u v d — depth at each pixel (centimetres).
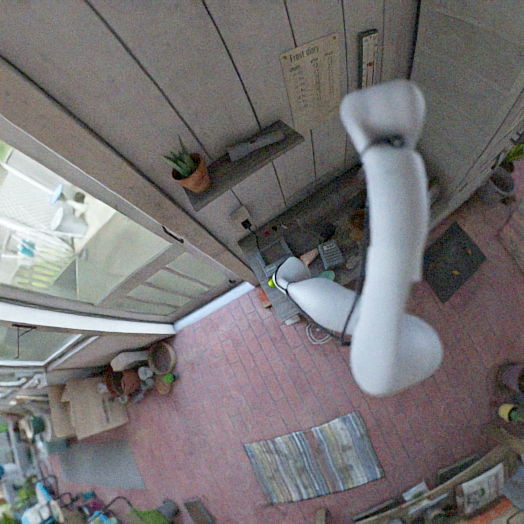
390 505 74.7
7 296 74.0
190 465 149.4
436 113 48.8
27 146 38.0
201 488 137.2
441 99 43.0
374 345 19.4
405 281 17.1
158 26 25.9
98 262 90.5
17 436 265.8
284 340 155.8
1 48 15.4
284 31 33.0
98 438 200.3
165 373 182.2
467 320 97.0
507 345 73.9
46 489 198.7
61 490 201.2
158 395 185.6
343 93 52.9
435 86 41.6
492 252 96.0
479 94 28.4
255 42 34.3
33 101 25.3
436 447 78.7
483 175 65.3
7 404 236.5
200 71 37.1
